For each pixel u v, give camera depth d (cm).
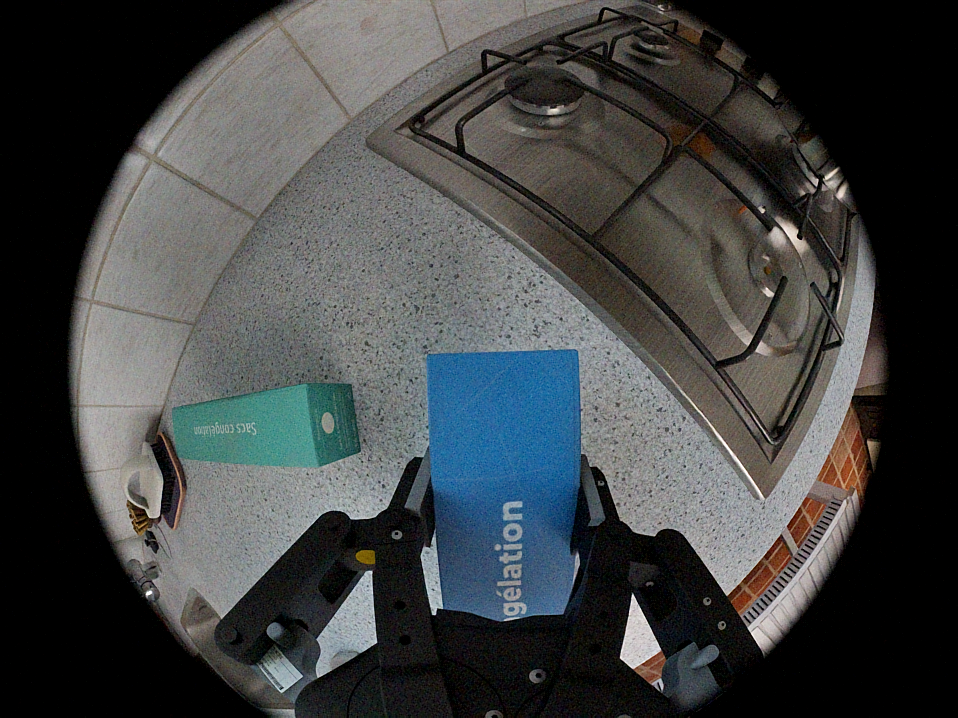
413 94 23.0
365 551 7.3
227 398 17.3
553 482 9.5
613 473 17.8
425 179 21.0
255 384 22.9
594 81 19.7
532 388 9.8
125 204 9.9
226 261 24.7
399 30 16.9
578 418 9.7
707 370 16.8
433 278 20.7
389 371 20.7
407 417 20.3
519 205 19.3
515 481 9.5
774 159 15.9
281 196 24.5
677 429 17.3
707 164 13.7
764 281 15.2
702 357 17.0
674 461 17.1
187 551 24.9
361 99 22.3
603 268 18.2
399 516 7.9
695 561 5.8
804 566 23.9
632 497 17.4
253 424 16.6
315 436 15.8
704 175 17.5
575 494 9.5
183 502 24.5
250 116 15.1
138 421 22.6
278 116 17.4
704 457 16.7
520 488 9.5
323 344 21.8
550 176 19.6
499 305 19.8
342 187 23.0
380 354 20.9
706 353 16.1
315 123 21.1
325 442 16.7
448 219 20.9
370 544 7.5
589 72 19.9
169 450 24.4
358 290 21.7
